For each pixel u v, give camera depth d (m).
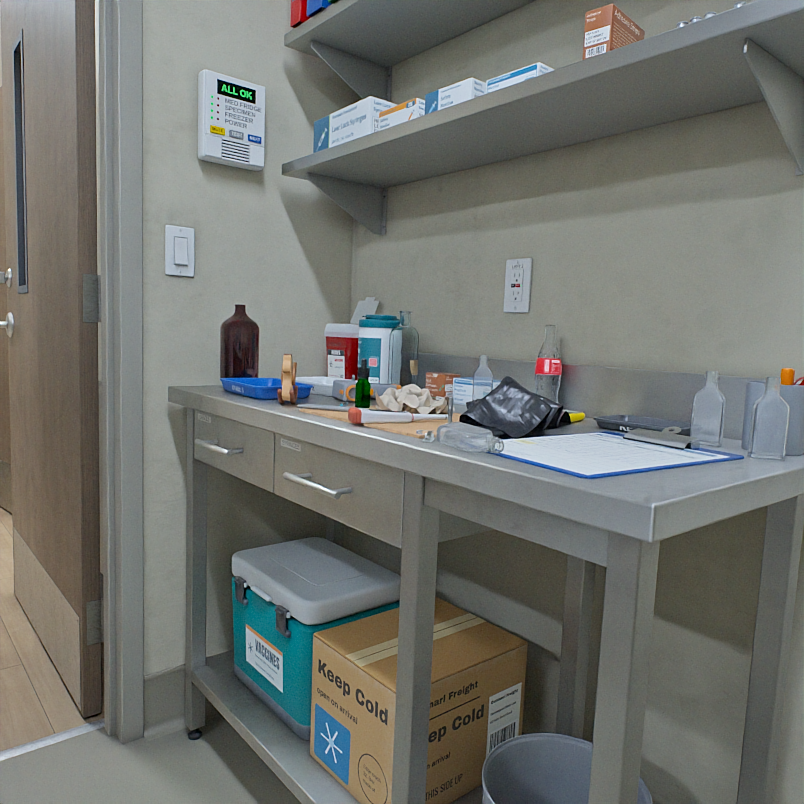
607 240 1.249
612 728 0.687
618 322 1.238
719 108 1.065
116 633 1.603
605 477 0.716
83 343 1.586
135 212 1.482
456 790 1.184
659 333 1.175
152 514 1.595
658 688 1.203
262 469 1.275
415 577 0.926
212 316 1.637
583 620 1.205
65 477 1.737
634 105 1.067
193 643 1.593
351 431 0.976
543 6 1.343
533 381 1.362
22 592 2.287
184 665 1.689
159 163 1.515
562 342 1.338
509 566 1.471
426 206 1.639
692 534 1.142
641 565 0.658
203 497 1.568
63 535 1.780
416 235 1.673
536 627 1.418
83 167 1.543
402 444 0.884
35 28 1.811
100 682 1.701
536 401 0.991
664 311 1.166
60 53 1.611
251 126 1.599
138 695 1.611
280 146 1.703
